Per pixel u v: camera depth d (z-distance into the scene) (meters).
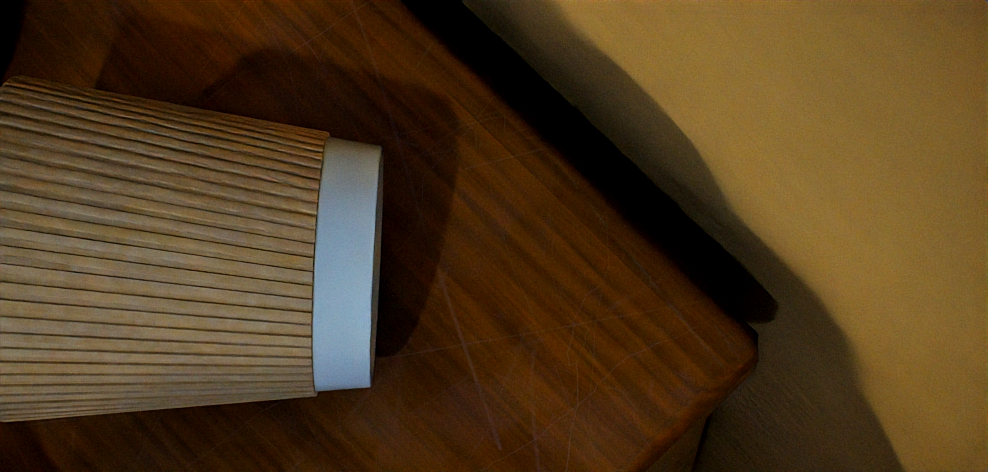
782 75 0.377
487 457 0.487
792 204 0.444
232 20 0.538
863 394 0.533
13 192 0.419
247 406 0.498
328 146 0.453
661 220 0.580
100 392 0.441
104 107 0.444
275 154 0.442
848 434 0.593
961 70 0.299
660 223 0.584
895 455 0.560
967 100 0.307
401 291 0.505
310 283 0.431
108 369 0.432
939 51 0.301
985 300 0.378
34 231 0.417
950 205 0.353
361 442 0.492
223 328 0.431
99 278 0.420
